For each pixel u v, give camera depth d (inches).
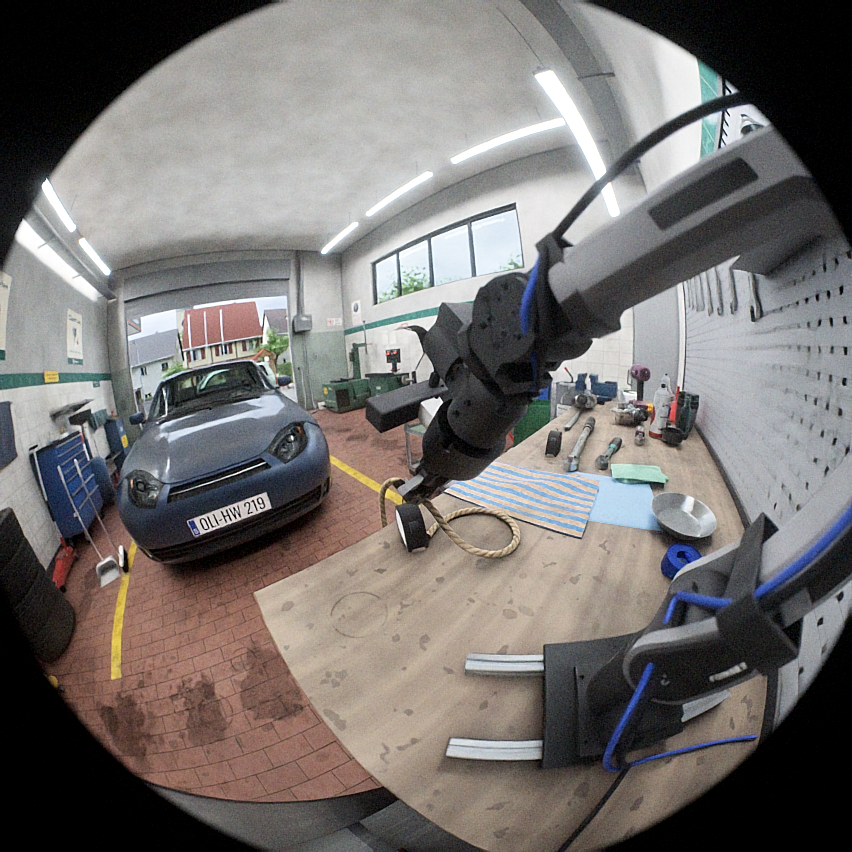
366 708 5.69
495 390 7.62
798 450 4.24
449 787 2.42
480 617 10.10
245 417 65.49
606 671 4.30
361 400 225.48
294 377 223.18
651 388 62.50
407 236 159.28
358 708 5.64
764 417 8.87
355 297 223.54
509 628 9.25
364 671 7.40
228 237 124.94
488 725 4.87
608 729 2.66
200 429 54.82
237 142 42.25
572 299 4.23
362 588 12.15
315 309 223.00
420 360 178.15
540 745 3.32
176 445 46.17
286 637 8.48
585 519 15.75
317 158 76.13
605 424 36.17
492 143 64.63
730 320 14.70
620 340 92.05
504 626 9.40
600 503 17.49
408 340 187.93
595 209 75.81
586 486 19.45
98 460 55.77
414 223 151.06
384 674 7.33
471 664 7.16
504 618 9.85
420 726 5.04
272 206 108.97
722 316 16.99
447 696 6.32
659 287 3.34
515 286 4.98
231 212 96.30
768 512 6.45
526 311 4.82
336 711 5.35
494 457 9.10
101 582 23.11
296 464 57.55
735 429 14.57
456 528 17.05
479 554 12.96
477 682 6.83
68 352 36.87
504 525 16.86
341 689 6.40
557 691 5.16
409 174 106.10
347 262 219.82
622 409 34.79
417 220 148.41
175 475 38.19
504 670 6.69
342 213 144.07
